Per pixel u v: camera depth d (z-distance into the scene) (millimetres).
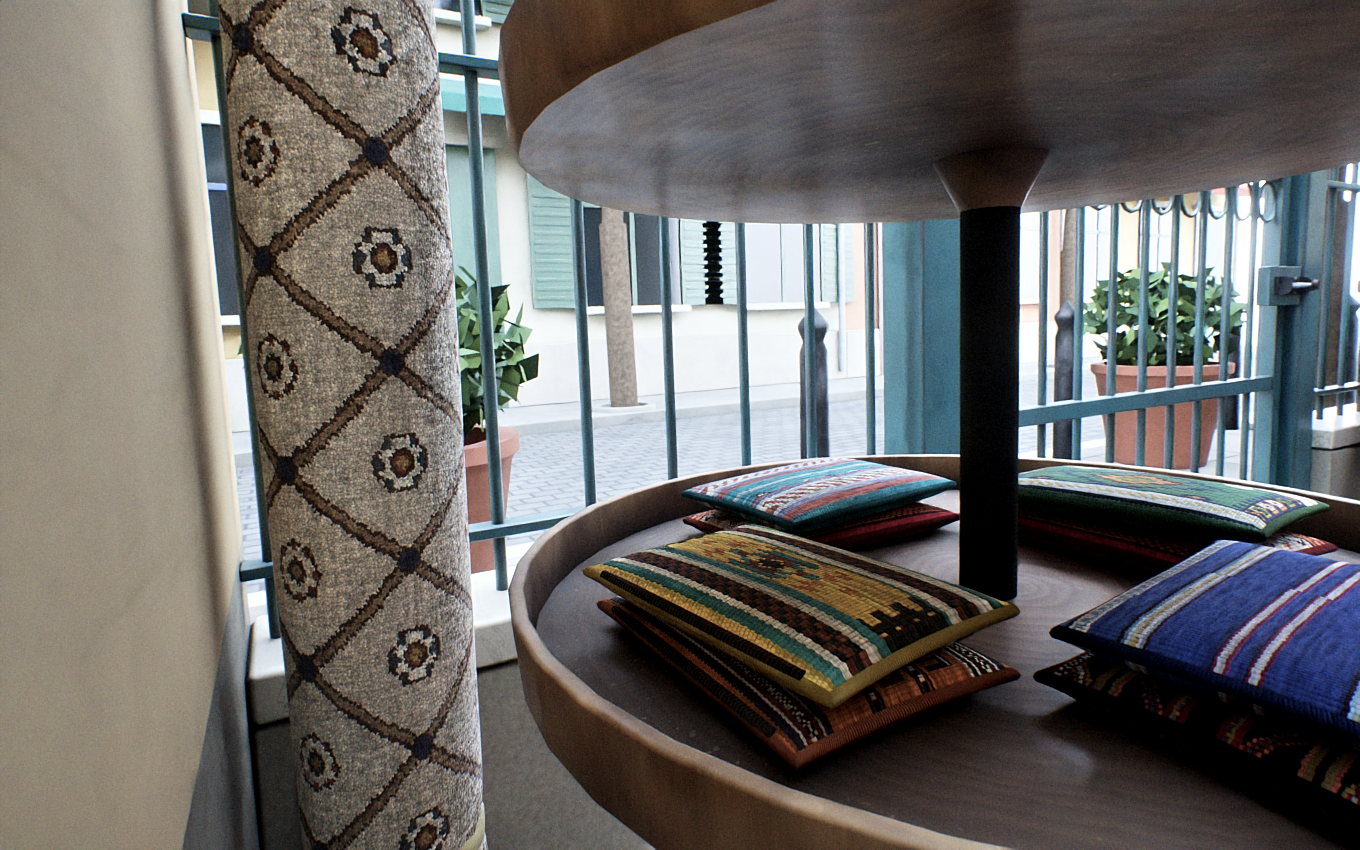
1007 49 235
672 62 236
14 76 167
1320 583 302
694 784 218
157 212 356
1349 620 268
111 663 200
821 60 239
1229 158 422
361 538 477
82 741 170
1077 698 295
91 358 207
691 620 311
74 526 177
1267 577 308
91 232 221
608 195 473
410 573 496
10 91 163
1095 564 466
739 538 394
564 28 248
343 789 493
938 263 1000
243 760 536
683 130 320
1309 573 313
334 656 482
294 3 440
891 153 379
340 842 498
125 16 323
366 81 459
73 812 161
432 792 516
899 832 185
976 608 308
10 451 142
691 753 222
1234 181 500
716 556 367
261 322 464
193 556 371
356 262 462
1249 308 1510
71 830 159
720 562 357
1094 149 385
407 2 480
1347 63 264
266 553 655
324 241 454
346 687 485
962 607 306
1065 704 301
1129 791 246
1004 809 239
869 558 360
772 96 276
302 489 470
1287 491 514
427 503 503
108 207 248
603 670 346
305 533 474
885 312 1052
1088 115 318
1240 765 243
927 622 293
